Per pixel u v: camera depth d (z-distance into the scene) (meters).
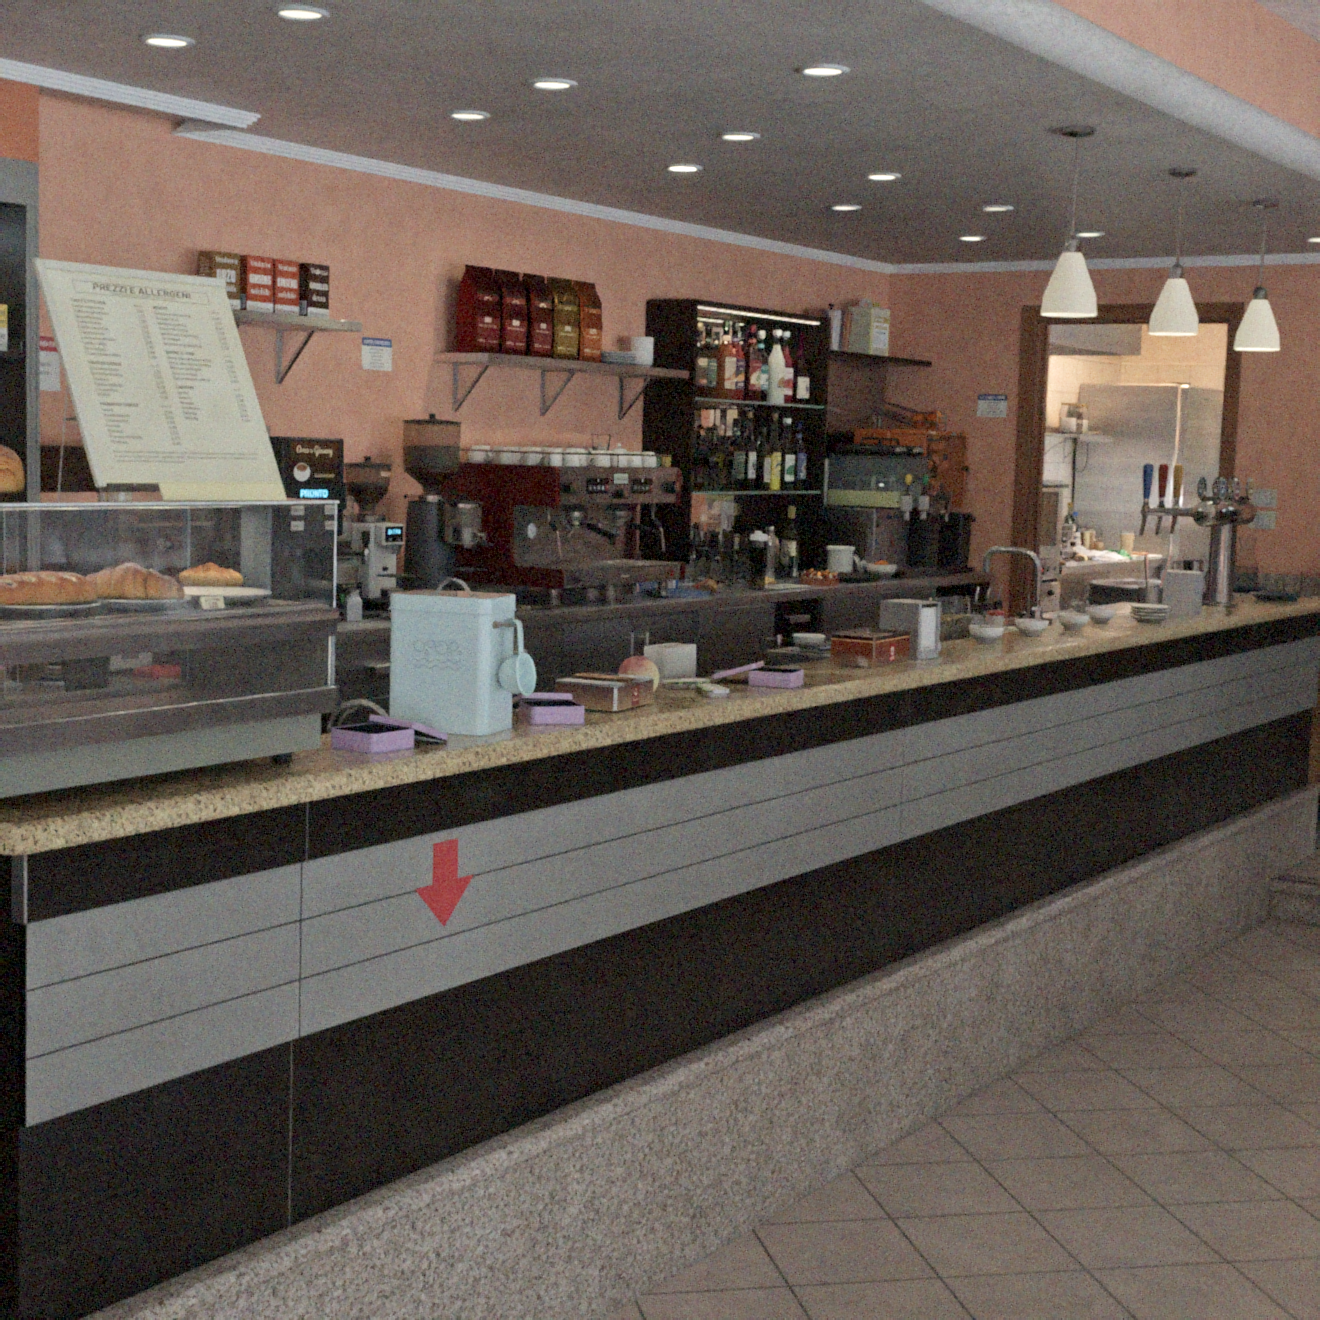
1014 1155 4.611
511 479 6.728
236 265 5.934
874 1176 4.449
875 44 4.444
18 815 2.543
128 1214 2.731
